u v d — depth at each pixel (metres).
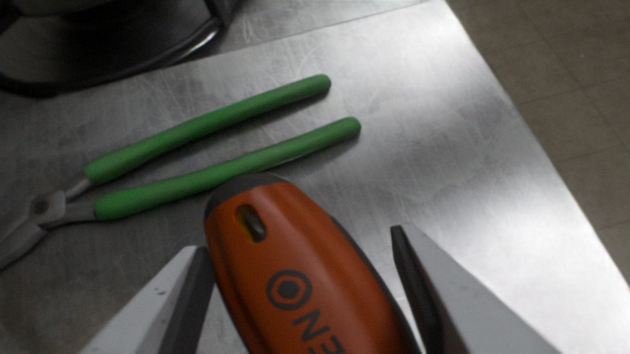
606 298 0.257
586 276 0.263
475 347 0.056
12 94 0.514
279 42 0.371
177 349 0.073
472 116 0.320
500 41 1.400
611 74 1.301
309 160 0.319
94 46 0.530
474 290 0.069
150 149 0.322
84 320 0.286
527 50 1.373
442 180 0.301
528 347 0.055
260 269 0.084
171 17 0.535
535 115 1.272
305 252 0.084
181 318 0.078
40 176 0.339
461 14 1.466
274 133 0.332
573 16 1.410
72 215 0.307
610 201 1.138
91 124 0.355
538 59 1.354
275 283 0.082
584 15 1.407
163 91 0.362
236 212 0.091
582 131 1.233
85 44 0.533
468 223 0.286
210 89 0.357
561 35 1.383
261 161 0.308
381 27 0.366
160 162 0.332
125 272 0.297
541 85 1.312
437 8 0.368
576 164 1.193
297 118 0.336
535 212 0.284
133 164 0.324
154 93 0.362
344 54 0.358
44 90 0.494
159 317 0.074
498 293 0.265
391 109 0.330
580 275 0.264
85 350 0.065
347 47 0.360
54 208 0.310
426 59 0.346
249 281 0.084
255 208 0.089
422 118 0.324
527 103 1.292
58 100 0.371
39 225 0.307
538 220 0.282
